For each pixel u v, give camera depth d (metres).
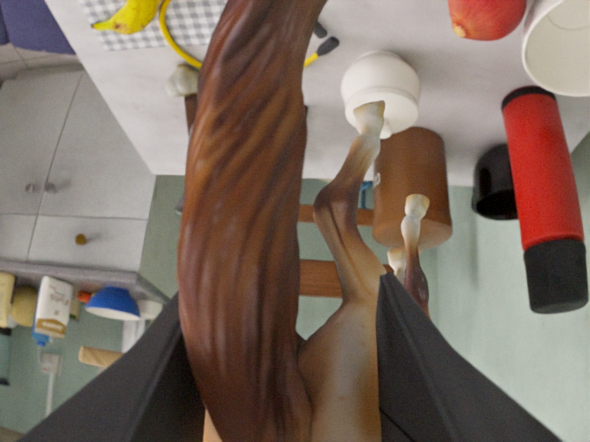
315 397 0.086
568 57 0.405
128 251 1.259
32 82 1.534
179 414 0.071
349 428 0.083
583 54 0.399
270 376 0.069
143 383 0.060
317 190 1.772
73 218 1.307
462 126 0.602
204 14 0.446
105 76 0.546
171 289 1.514
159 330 0.072
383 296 0.089
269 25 0.071
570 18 0.380
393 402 0.078
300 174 0.077
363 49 0.485
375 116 0.141
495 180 0.593
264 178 0.068
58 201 1.332
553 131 0.471
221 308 0.065
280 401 0.074
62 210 1.320
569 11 0.372
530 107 0.488
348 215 0.116
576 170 0.653
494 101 0.541
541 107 0.483
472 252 1.225
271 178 0.069
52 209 1.324
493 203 0.680
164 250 1.436
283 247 0.071
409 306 0.080
